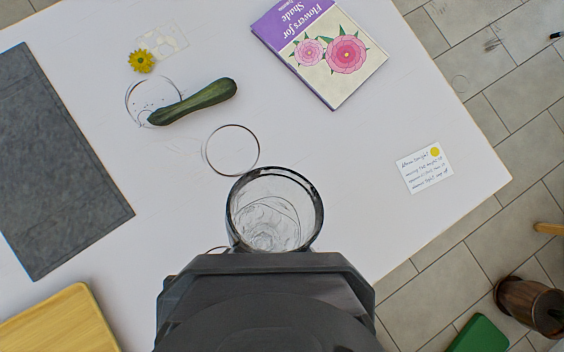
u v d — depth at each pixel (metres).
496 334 1.161
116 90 0.438
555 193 1.302
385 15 0.503
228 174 0.443
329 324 0.061
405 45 0.501
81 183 0.414
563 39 1.404
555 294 1.050
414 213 0.468
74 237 0.405
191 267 0.125
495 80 1.333
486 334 1.156
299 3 0.470
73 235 0.405
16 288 0.393
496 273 1.227
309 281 0.118
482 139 0.497
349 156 0.467
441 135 0.489
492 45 1.351
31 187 0.406
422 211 0.470
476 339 1.149
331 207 0.454
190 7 0.466
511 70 1.349
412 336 1.157
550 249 1.268
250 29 0.473
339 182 0.460
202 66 0.457
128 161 0.429
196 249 0.425
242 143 0.450
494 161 0.495
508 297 1.126
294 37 0.462
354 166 0.466
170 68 0.451
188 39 0.460
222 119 0.451
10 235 0.396
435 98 0.496
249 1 0.478
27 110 0.417
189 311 0.091
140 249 0.417
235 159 0.446
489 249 1.235
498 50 1.353
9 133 0.411
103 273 0.408
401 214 0.466
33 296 0.394
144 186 0.427
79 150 0.419
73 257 0.406
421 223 0.468
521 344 1.204
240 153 0.448
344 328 0.063
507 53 1.357
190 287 0.110
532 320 1.015
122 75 0.442
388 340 1.145
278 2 0.466
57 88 0.429
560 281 1.256
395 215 0.464
